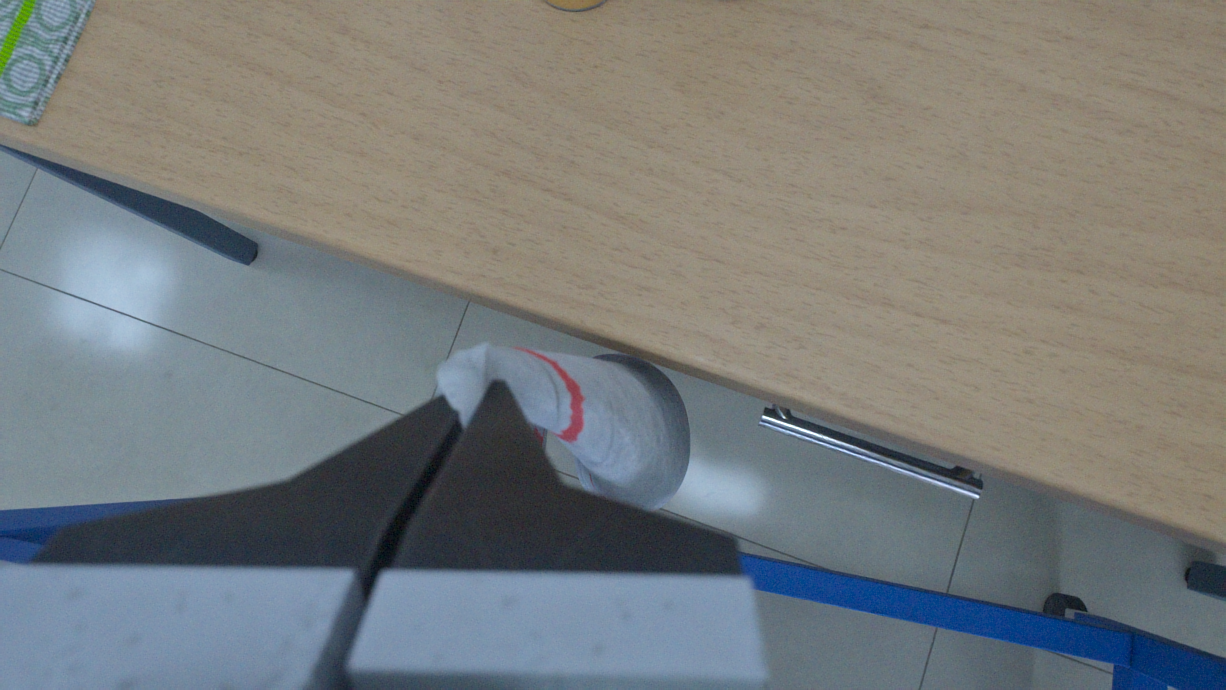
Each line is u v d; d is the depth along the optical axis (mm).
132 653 66
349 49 318
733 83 300
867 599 819
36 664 65
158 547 80
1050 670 981
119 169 320
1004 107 288
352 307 1149
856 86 295
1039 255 278
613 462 228
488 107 308
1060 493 277
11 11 332
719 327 285
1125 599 986
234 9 327
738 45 302
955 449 271
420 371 1123
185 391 1153
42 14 330
